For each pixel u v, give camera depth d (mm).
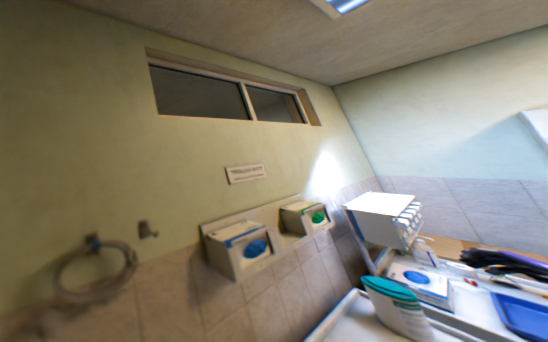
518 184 936
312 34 822
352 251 863
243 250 476
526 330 529
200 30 743
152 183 506
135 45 651
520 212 934
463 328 554
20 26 479
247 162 724
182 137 611
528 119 796
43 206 376
